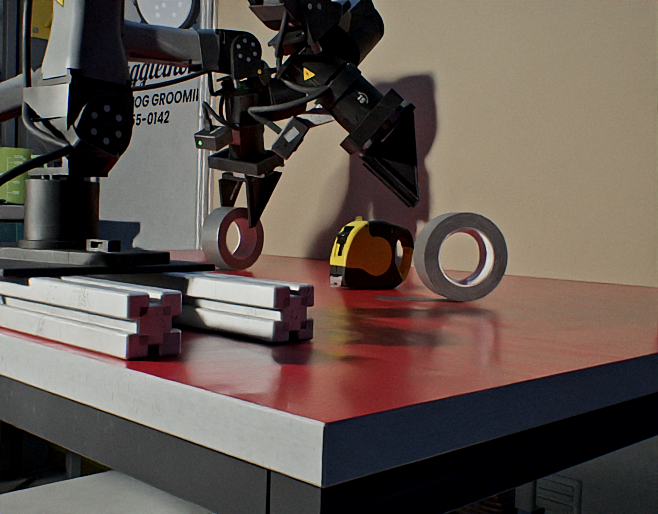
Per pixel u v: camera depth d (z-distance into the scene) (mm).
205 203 2001
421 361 549
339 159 1724
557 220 1380
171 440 480
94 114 706
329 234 1746
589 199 1340
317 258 1771
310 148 1783
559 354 597
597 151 1330
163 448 486
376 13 972
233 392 437
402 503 437
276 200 1859
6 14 2513
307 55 918
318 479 383
